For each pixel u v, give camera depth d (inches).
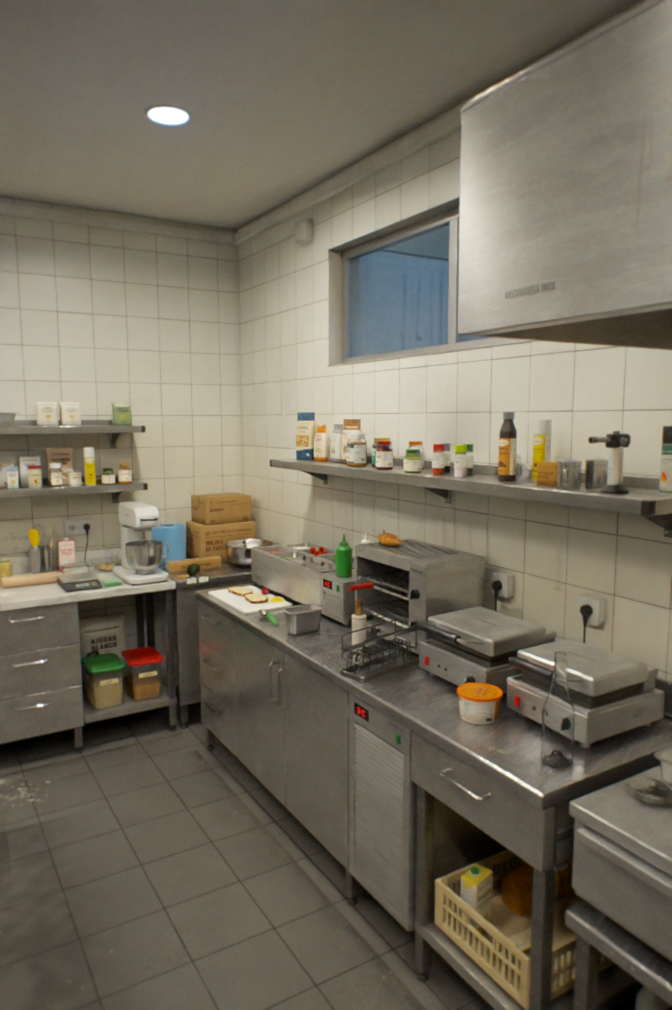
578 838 64.77
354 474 122.68
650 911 60.29
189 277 178.17
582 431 94.40
